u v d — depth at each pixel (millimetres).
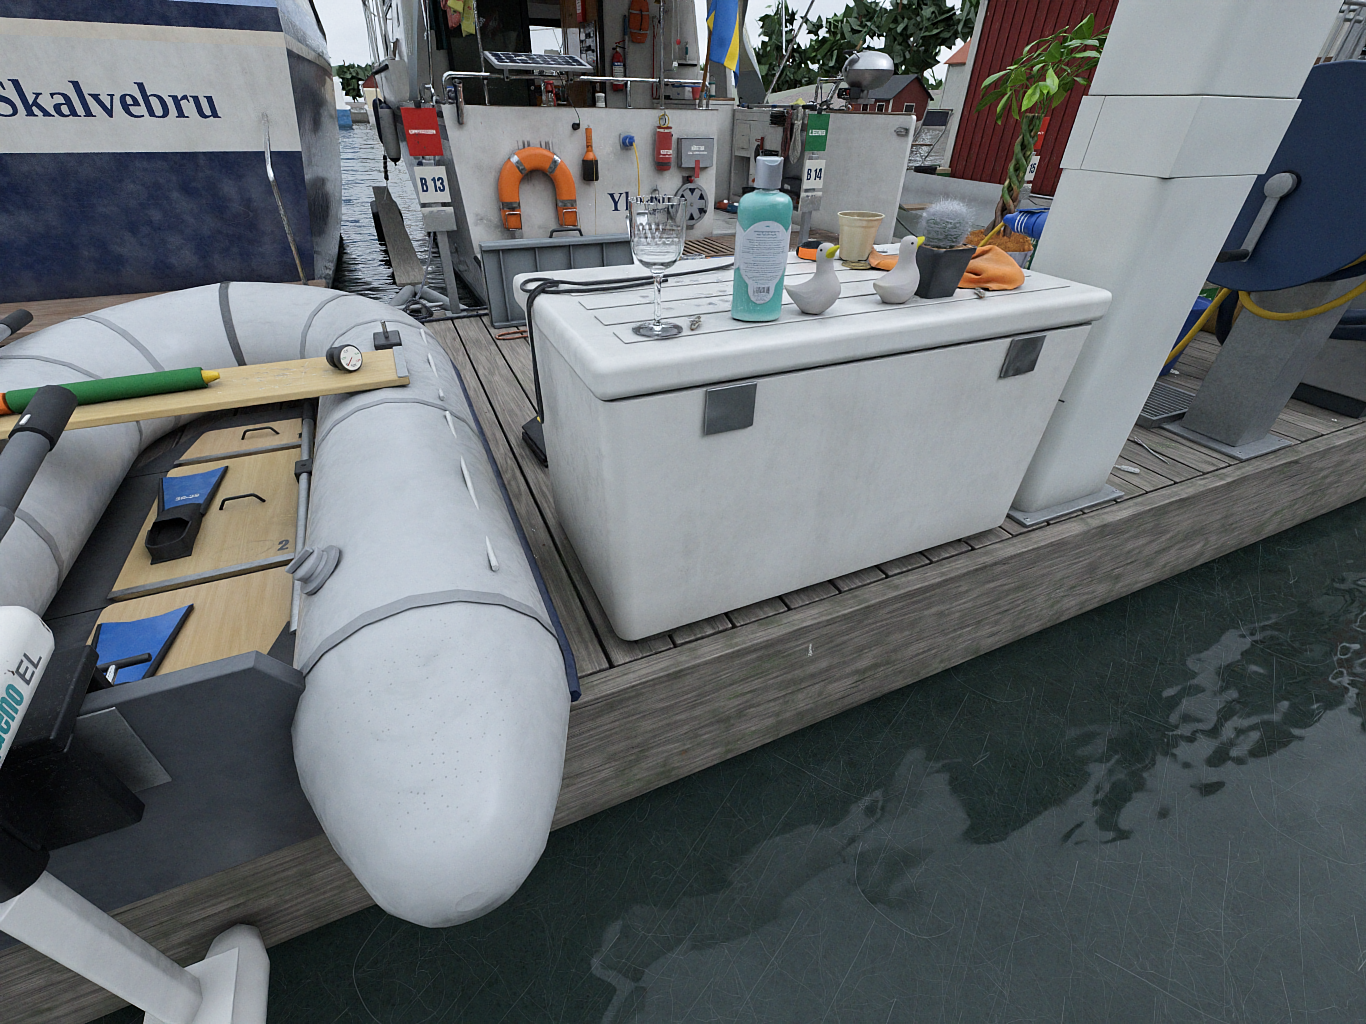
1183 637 1764
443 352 1649
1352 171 1248
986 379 1075
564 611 1175
